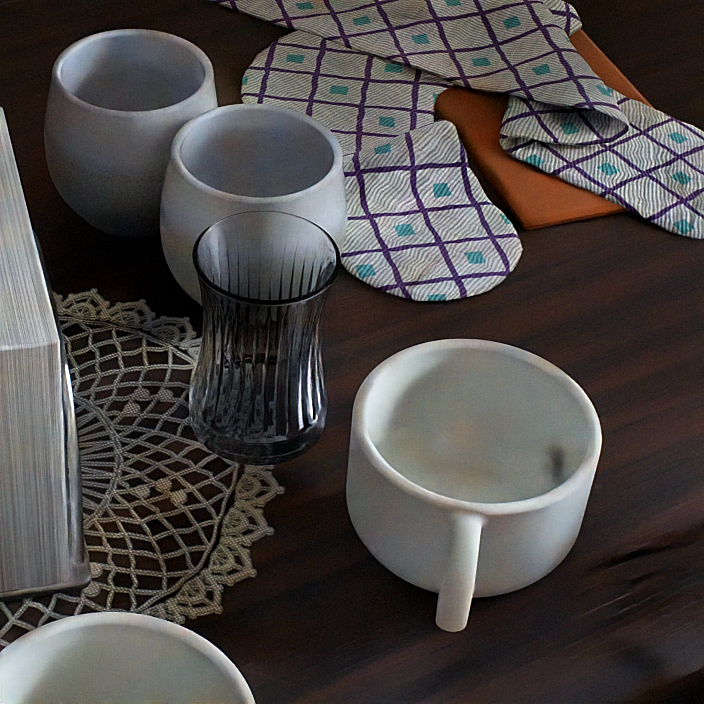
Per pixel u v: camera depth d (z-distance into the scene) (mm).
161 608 665
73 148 806
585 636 662
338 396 764
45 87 949
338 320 805
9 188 658
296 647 654
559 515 641
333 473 727
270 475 723
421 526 640
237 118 800
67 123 803
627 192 882
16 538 645
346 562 689
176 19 1010
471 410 719
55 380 601
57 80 808
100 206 818
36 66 965
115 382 764
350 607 670
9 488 628
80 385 764
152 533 697
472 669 648
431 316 809
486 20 995
